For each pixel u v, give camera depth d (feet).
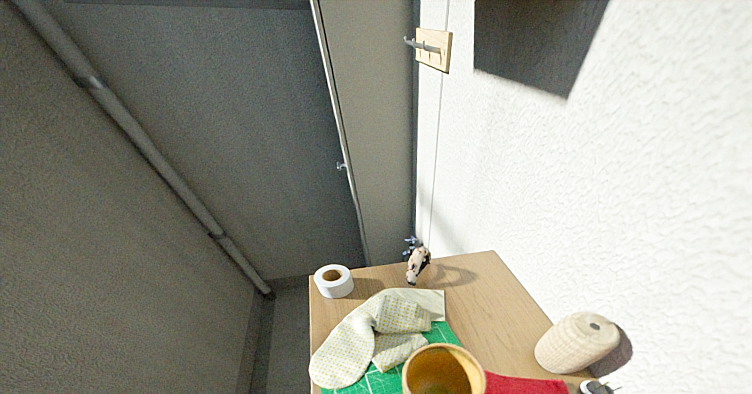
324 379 0.851
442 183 1.902
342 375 0.862
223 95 2.677
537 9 0.797
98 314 2.002
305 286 5.372
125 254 2.351
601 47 0.645
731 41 0.443
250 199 3.633
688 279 0.579
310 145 3.248
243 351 3.941
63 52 2.069
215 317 3.454
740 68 0.441
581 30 0.683
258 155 3.205
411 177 2.686
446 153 1.710
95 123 2.358
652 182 0.604
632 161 0.636
